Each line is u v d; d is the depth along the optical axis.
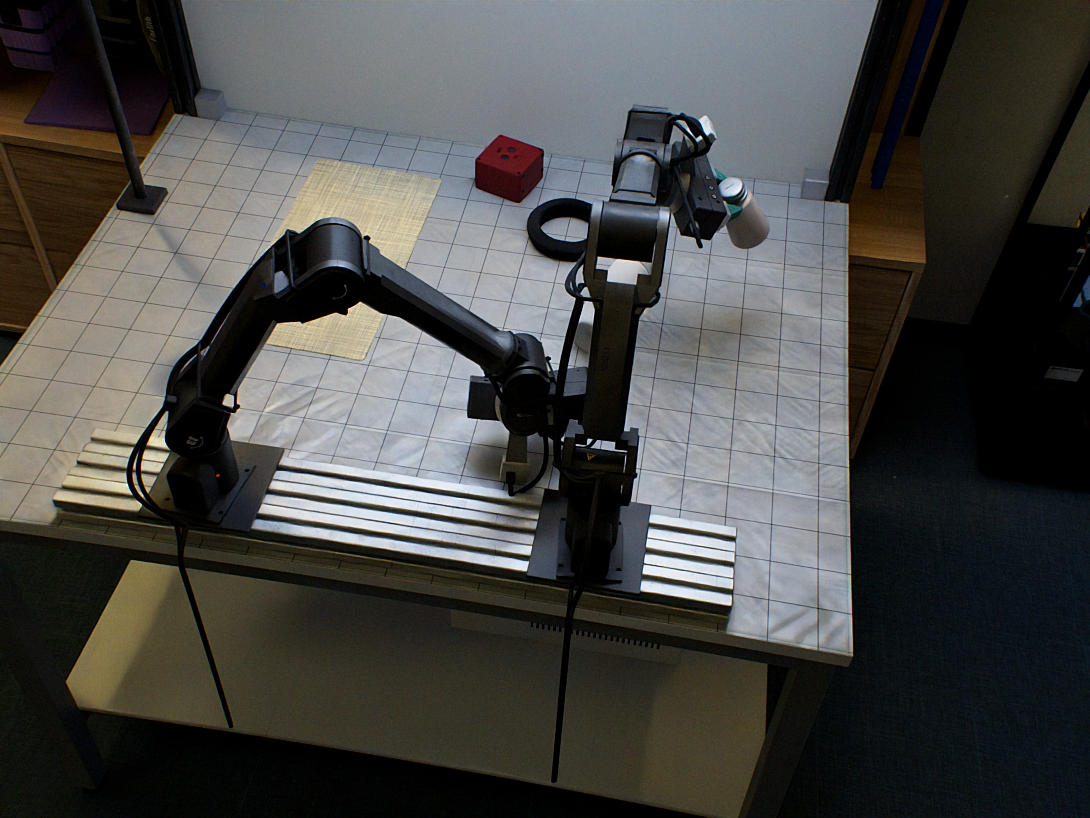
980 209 2.668
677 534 1.463
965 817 2.139
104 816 2.090
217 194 1.956
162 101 2.490
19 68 2.551
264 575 1.518
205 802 2.107
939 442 2.734
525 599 1.440
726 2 1.819
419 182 1.998
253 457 1.518
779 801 1.714
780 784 1.678
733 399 1.680
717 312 1.803
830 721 2.248
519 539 1.450
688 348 1.748
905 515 2.587
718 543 1.456
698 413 1.659
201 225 1.901
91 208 2.504
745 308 1.811
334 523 1.458
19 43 2.325
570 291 1.262
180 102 2.083
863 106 1.872
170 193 1.953
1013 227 2.668
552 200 1.932
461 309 1.344
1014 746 2.234
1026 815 2.148
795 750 1.604
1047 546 2.545
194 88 2.085
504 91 1.993
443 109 2.040
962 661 2.348
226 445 1.427
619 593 1.416
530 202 1.974
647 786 1.901
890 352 2.400
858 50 1.841
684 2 1.830
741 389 1.694
